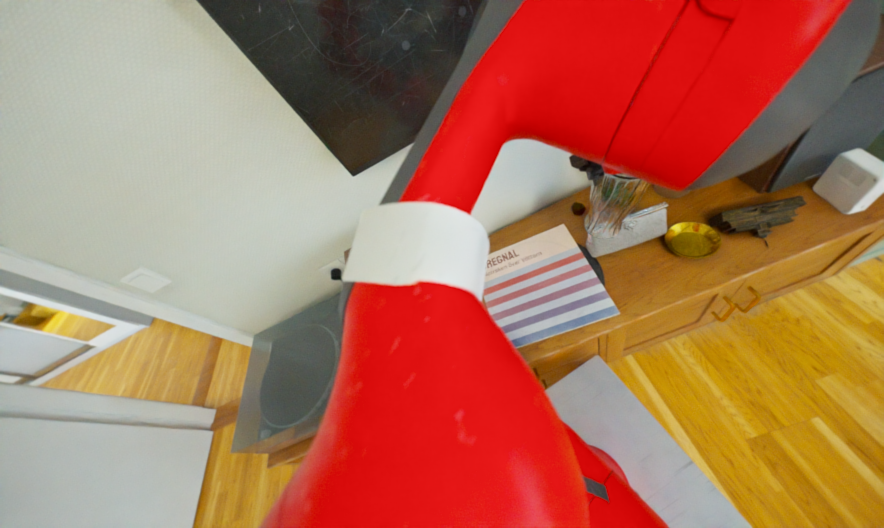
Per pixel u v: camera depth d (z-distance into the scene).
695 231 0.757
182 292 0.926
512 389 0.098
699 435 0.958
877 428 0.826
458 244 0.126
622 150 0.158
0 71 0.481
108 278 0.822
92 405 1.407
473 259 0.132
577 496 0.093
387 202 0.145
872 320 0.942
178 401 2.074
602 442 0.650
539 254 0.900
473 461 0.083
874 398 0.856
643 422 0.641
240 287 0.972
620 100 0.143
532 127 0.185
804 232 0.666
